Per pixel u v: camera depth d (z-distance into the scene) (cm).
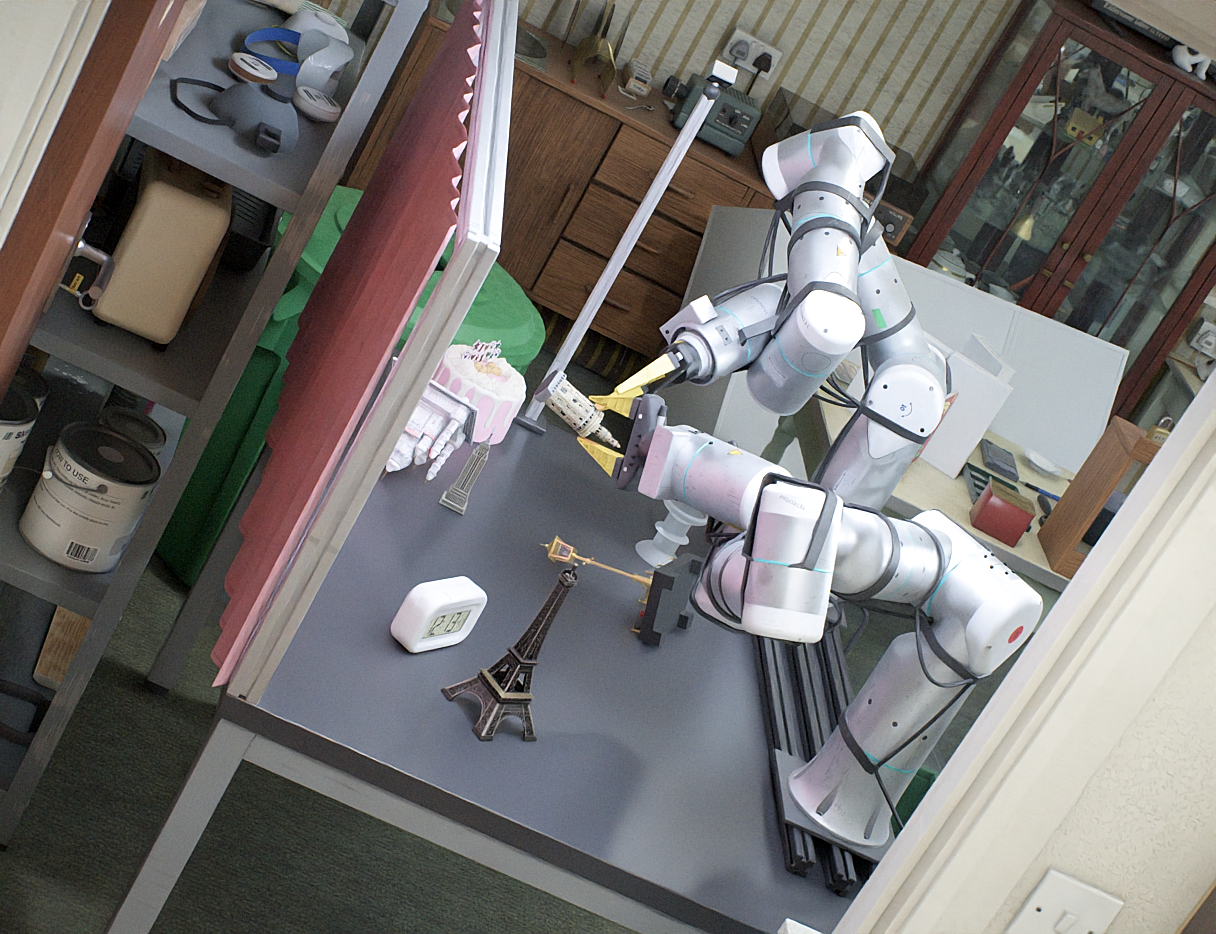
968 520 481.8
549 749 314.3
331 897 400.2
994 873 228.0
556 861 297.3
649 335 652.1
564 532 375.3
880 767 322.4
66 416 395.2
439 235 269.7
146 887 299.8
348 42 399.0
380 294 293.0
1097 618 219.4
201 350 352.7
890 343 383.5
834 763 325.5
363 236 360.9
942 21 662.7
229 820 404.5
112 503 351.2
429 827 296.3
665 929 302.8
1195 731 223.8
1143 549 216.7
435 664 318.6
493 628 335.7
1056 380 625.8
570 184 635.2
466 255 264.5
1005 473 517.3
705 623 372.4
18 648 398.3
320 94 357.0
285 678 296.7
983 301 612.2
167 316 340.9
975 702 608.5
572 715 325.4
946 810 230.2
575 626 349.0
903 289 383.6
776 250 582.9
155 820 394.2
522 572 355.6
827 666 377.9
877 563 294.0
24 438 353.6
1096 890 230.1
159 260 336.9
